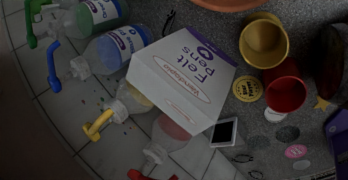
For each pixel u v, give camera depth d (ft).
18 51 0.755
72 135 0.804
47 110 0.768
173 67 0.610
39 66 0.841
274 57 0.627
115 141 0.958
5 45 0.701
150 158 0.769
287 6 0.562
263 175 1.297
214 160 1.362
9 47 0.706
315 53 0.538
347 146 0.420
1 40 0.681
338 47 0.303
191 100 0.537
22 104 0.682
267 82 0.685
